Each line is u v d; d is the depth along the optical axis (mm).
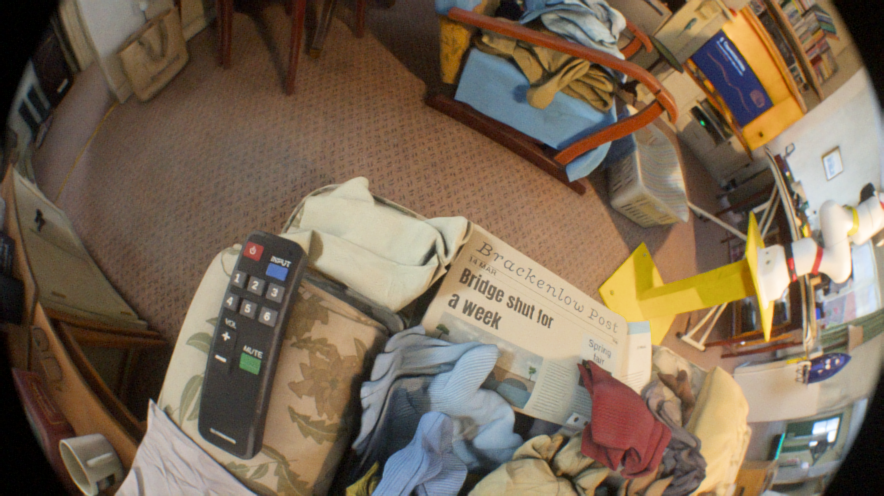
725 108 1570
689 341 1125
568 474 251
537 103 821
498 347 301
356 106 972
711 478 264
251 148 802
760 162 1525
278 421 170
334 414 202
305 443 178
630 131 757
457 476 210
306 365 193
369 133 951
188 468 115
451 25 730
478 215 974
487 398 264
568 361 316
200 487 108
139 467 84
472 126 1077
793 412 585
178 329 567
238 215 731
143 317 524
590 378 298
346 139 917
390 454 250
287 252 189
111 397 168
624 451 236
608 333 362
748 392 1077
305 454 176
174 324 566
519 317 324
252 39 937
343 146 906
